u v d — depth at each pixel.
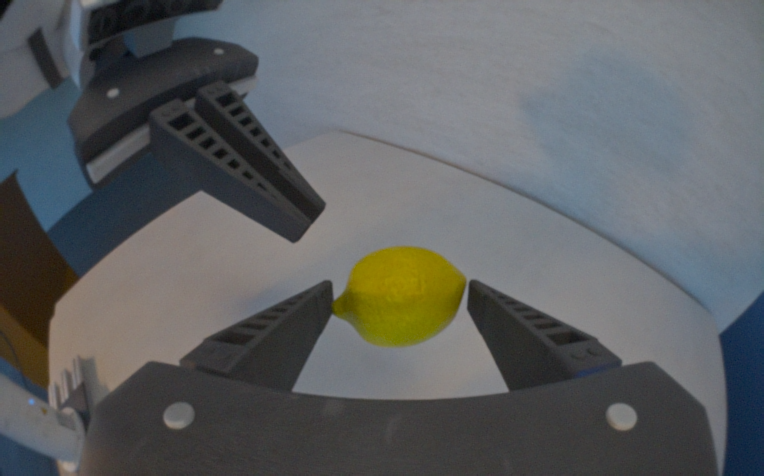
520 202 0.672
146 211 1.854
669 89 0.276
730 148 0.198
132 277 0.407
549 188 0.677
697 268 0.407
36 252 0.527
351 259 0.488
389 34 0.664
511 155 0.699
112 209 1.916
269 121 1.376
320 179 0.706
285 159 0.112
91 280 0.376
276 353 0.072
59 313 0.274
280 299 0.413
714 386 0.208
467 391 0.316
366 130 0.990
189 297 0.394
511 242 0.544
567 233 0.584
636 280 0.468
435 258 0.126
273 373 0.068
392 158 0.821
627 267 0.501
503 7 0.427
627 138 0.436
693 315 0.369
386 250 0.131
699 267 0.400
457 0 0.477
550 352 0.055
